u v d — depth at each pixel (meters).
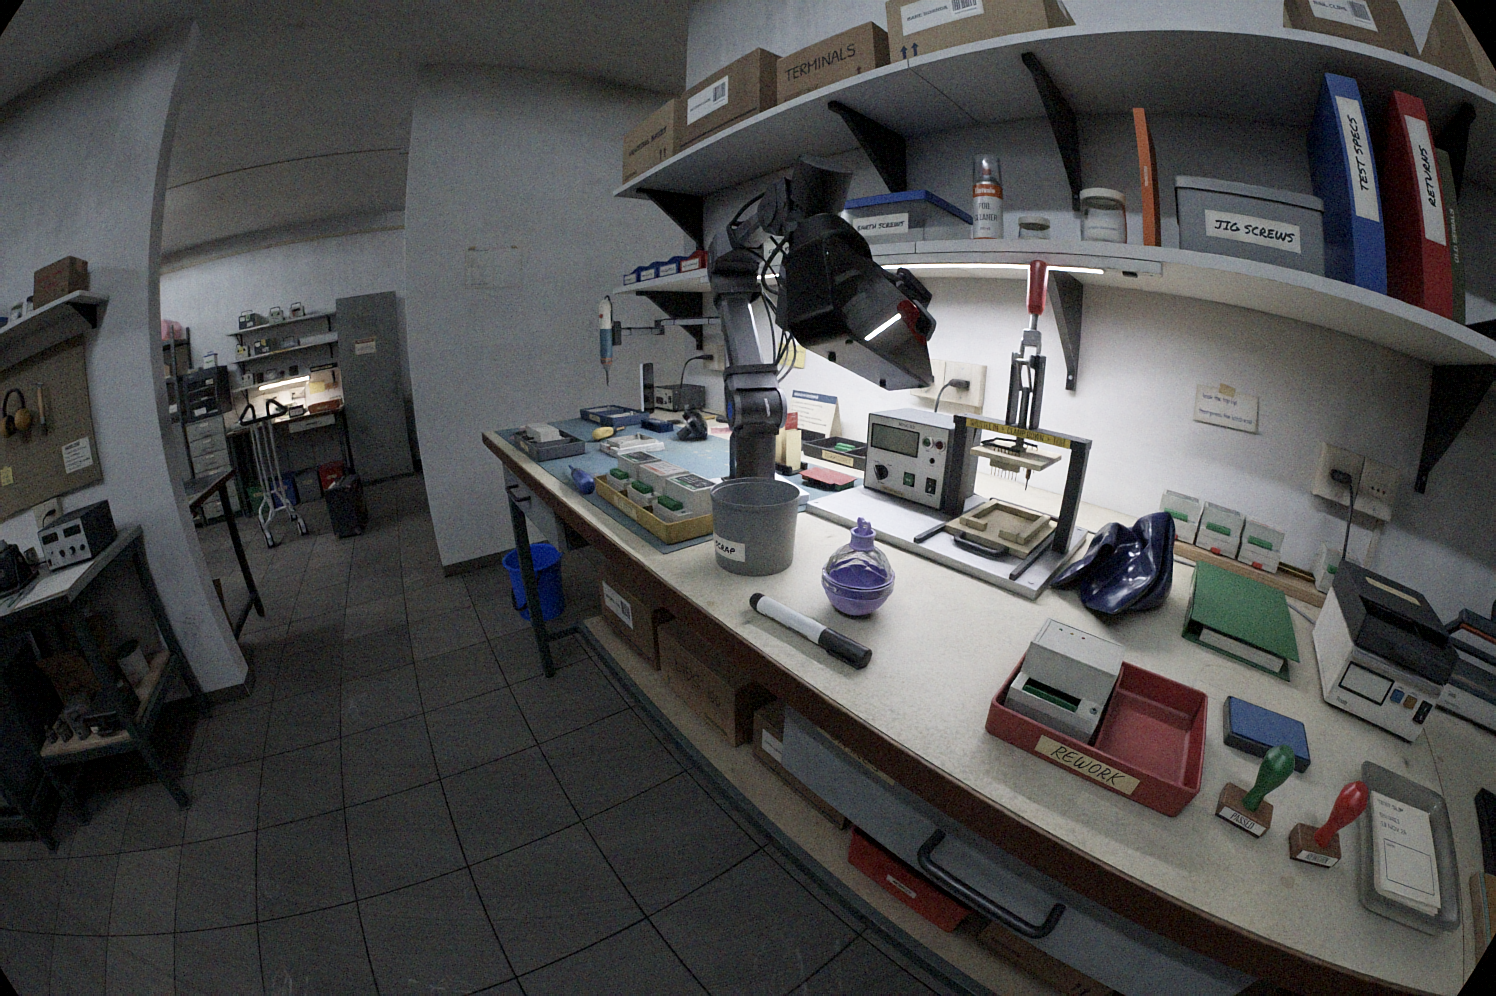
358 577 2.236
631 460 0.764
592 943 0.755
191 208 1.626
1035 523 0.588
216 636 1.110
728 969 0.719
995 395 0.895
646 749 1.357
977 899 0.248
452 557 2.314
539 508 1.025
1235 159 0.378
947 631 0.430
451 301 1.979
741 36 1.124
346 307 3.283
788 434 0.891
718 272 0.781
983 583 0.514
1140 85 0.399
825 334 0.280
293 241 2.978
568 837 1.029
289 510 2.573
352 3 0.792
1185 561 0.529
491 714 1.434
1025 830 0.224
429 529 2.921
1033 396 0.536
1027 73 0.493
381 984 0.512
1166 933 0.136
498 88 1.710
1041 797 0.240
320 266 3.266
